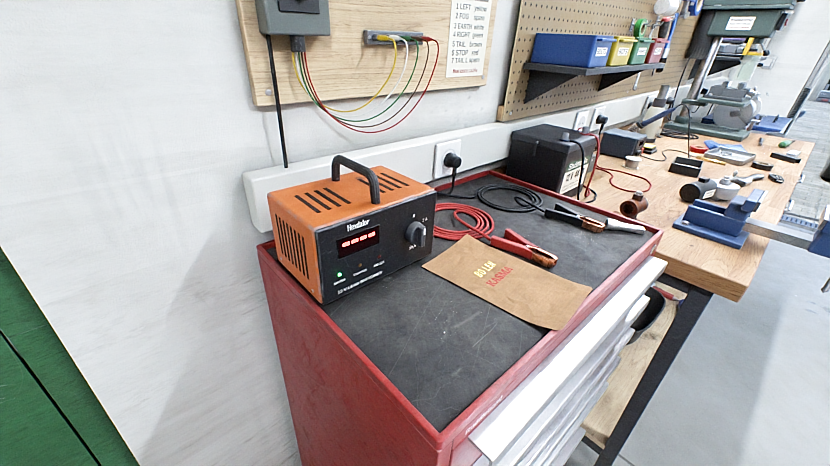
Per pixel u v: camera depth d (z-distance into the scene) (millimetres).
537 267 619
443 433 349
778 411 1474
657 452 1305
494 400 403
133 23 437
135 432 652
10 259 447
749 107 1958
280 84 563
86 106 438
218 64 512
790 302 2102
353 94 656
